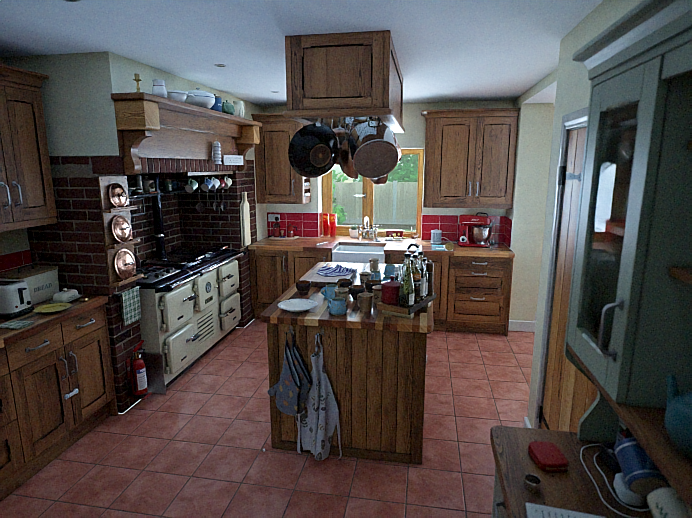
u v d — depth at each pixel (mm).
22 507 2412
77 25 2278
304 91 2524
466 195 4888
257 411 3359
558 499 1225
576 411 2106
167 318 3543
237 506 2421
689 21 790
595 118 1248
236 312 4846
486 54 2899
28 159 2781
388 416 2736
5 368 2396
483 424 3185
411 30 2382
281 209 5651
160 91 3078
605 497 1232
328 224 5794
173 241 4861
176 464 2763
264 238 5591
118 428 3143
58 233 3122
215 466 2744
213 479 2633
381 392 2713
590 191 1269
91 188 3010
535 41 2595
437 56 2952
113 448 2920
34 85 2785
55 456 2818
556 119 2601
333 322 2634
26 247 3161
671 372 1021
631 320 1015
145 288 3460
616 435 1465
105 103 2866
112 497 2486
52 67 2880
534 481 1284
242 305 5040
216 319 4508
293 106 2543
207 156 4077
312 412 2784
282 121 5082
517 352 4409
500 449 1443
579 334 1318
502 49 2774
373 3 1984
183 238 5008
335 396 2772
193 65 3198
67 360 2818
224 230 4899
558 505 1204
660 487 986
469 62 3125
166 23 2253
